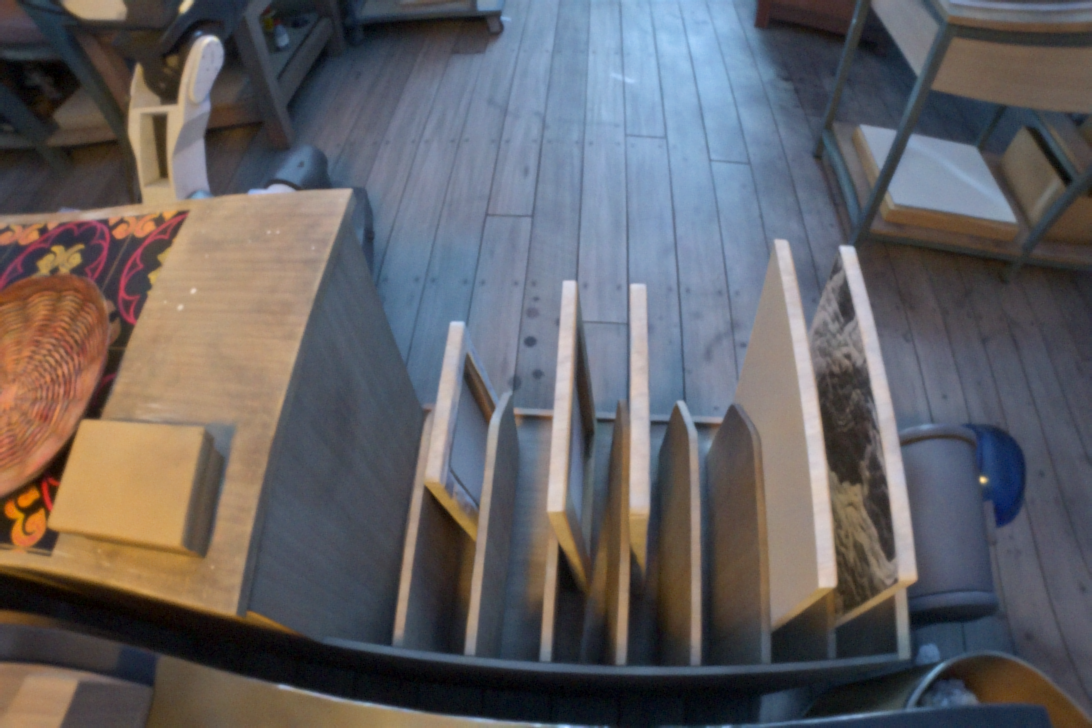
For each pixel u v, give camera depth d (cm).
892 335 167.8
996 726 40.0
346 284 75.1
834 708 102.1
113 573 48.0
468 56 242.5
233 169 211.6
